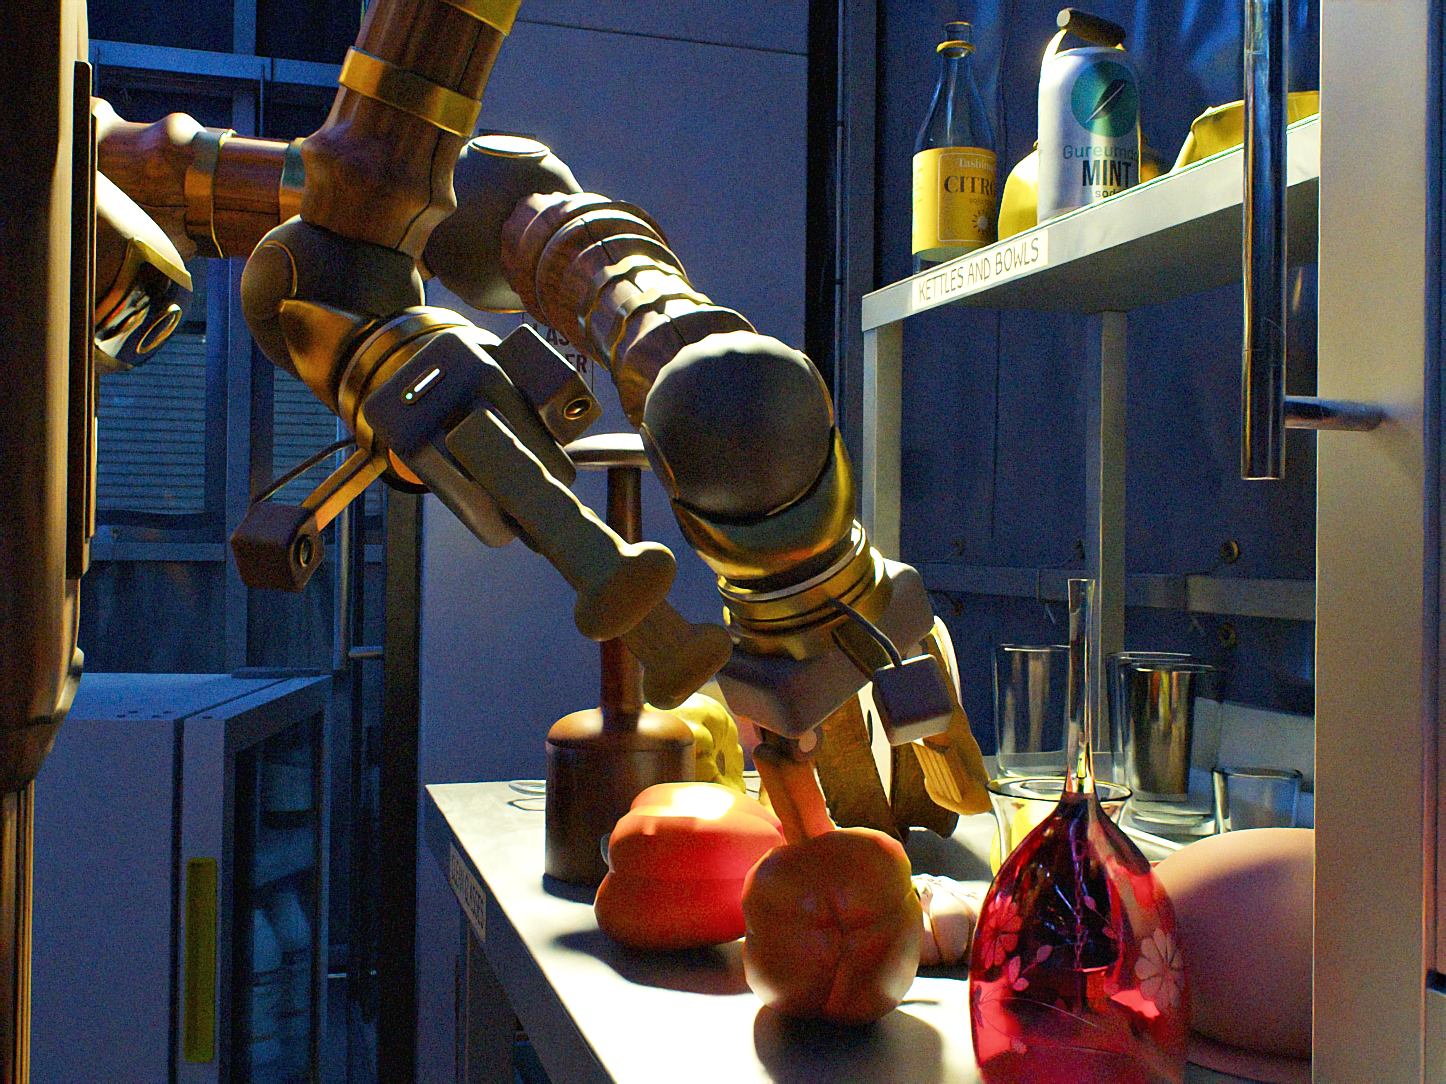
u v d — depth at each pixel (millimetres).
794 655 572
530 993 670
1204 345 1313
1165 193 800
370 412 514
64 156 451
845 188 1966
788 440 536
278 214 767
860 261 1962
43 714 443
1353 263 440
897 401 1188
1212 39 1316
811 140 2279
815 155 2273
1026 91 1643
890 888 555
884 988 542
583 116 1929
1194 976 527
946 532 1779
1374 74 433
